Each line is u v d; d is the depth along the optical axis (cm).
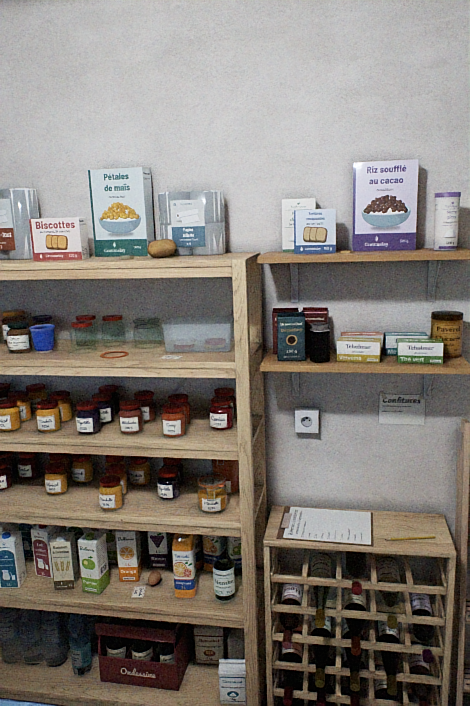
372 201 181.1
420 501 208.9
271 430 212.6
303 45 182.3
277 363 184.3
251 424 180.3
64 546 207.1
